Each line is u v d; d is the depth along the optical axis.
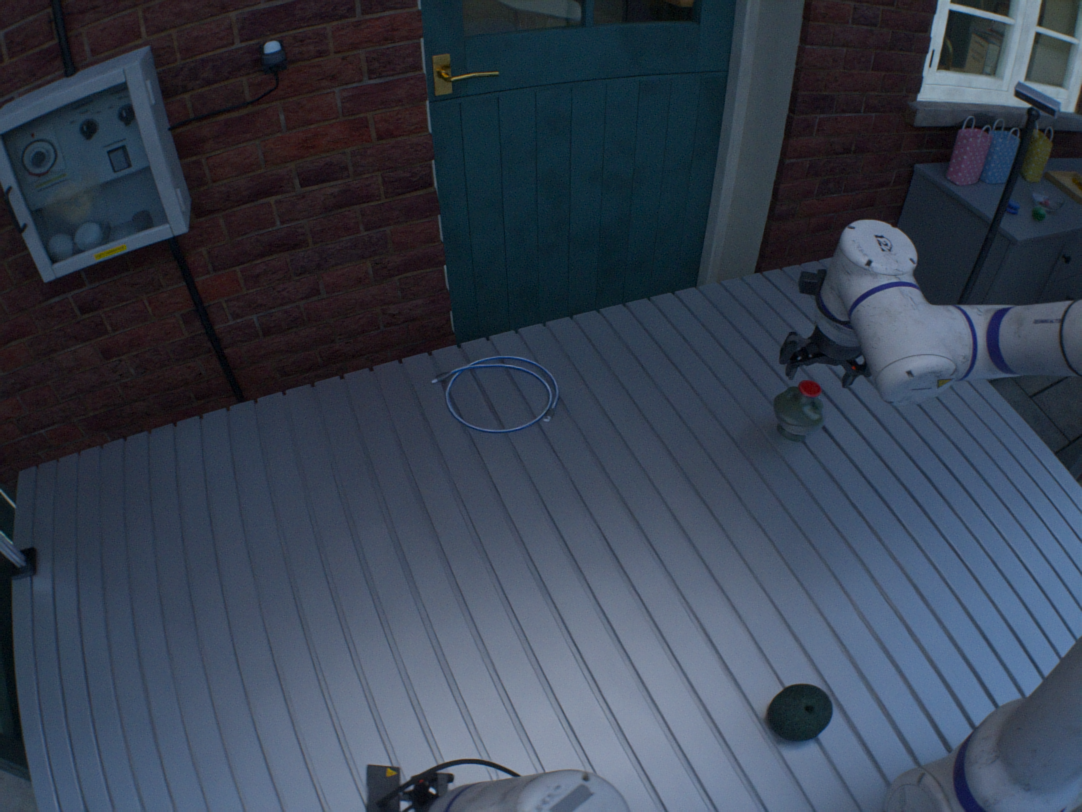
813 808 0.706
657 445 1.142
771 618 0.916
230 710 0.799
